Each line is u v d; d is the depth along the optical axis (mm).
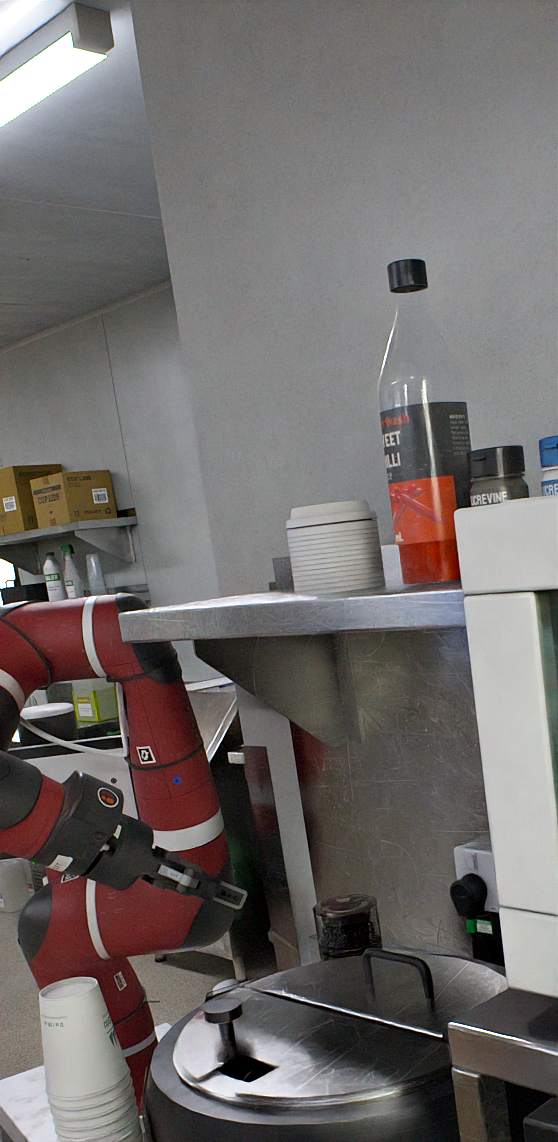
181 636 1229
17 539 5236
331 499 1368
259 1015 949
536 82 1060
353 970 1029
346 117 1212
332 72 1209
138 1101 1709
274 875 1620
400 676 1363
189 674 5137
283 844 1593
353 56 1186
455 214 1155
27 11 2250
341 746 1461
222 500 1496
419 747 1372
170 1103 838
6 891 5995
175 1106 832
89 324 4982
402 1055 845
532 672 625
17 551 5640
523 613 619
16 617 1411
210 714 4253
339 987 993
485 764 664
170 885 1196
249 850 4253
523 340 1141
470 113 1114
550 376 1131
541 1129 709
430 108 1142
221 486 1491
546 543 598
